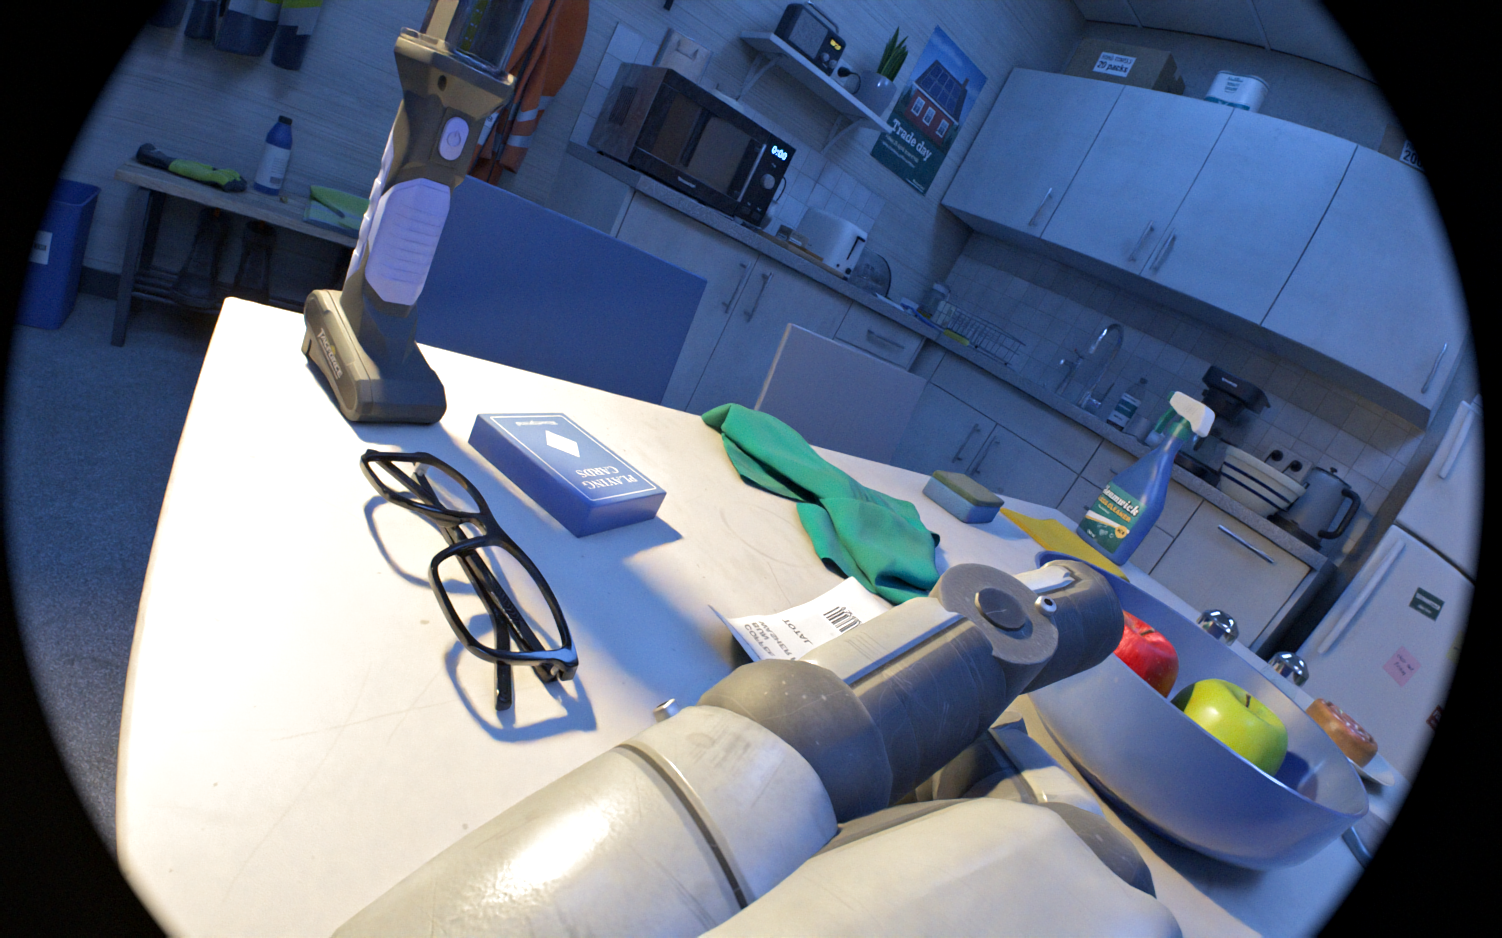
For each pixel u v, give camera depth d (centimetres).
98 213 146.3
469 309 79.9
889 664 6.9
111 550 95.0
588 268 85.1
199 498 21.5
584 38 182.9
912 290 322.5
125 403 127.2
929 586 44.3
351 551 23.4
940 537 62.3
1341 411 195.1
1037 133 264.1
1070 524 106.5
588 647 25.1
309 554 22.1
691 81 171.0
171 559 18.6
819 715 6.1
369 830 14.9
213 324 176.4
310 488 25.3
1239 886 30.0
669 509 39.5
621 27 193.6
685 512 40.2
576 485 32.4
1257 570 164.6
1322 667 145.0
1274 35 209.4
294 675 17.6
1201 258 209.2
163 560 18.4
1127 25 270.3
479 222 76.6
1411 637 129.8
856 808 5.7
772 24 217.3
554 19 175.5
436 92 28.1
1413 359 157.5
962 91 272.4
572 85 196.9
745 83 224.0
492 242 78.2
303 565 21.5
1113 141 238.1
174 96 143.6
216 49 130.1
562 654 21.9
